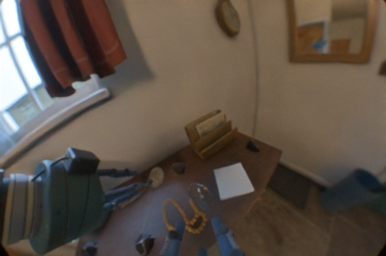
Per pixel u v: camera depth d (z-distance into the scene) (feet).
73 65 0.353
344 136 0.749
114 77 0.681
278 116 2.165
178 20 0.773
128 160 1.009
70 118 0.521
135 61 0.739
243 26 1.347
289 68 1.394
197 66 1.146
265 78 2.029
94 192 0.198
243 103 2.137
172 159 1.148
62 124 0.475
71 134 0.549
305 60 1.001
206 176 0.821
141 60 0.767
